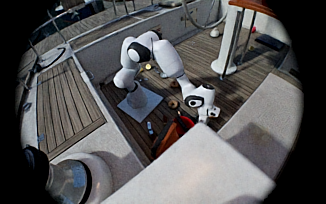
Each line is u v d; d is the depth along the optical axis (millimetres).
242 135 441
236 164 177
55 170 284
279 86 550
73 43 1307
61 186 282
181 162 193
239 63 1322
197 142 209
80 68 915
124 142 494
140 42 575
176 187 172
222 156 188
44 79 920
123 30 1319
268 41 1488
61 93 760
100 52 1310
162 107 1110
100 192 344
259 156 385
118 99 1250
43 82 893
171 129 633
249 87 1109
